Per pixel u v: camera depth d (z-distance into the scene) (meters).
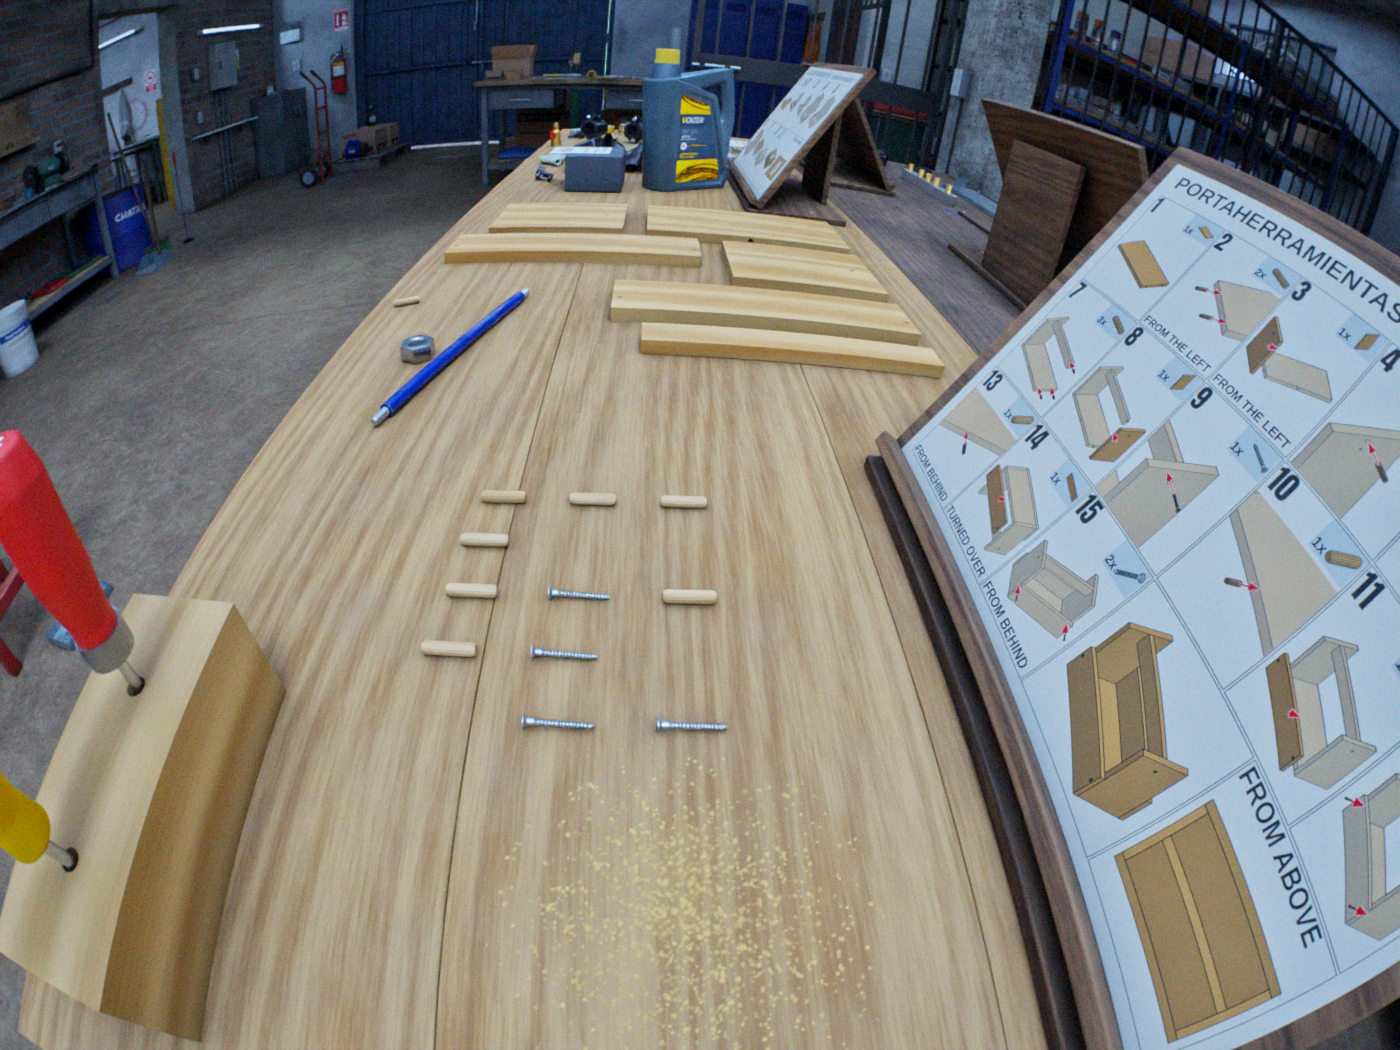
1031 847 0.251
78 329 2.376
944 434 0.421
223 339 2.217
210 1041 0.148
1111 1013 0.173
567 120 4.830
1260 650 0.193
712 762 0.291
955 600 0.341
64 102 2.146
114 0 2.103
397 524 0.386
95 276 3.023
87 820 0.147
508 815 0.259
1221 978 0.146
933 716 0.320
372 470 0.424
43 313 2.635
